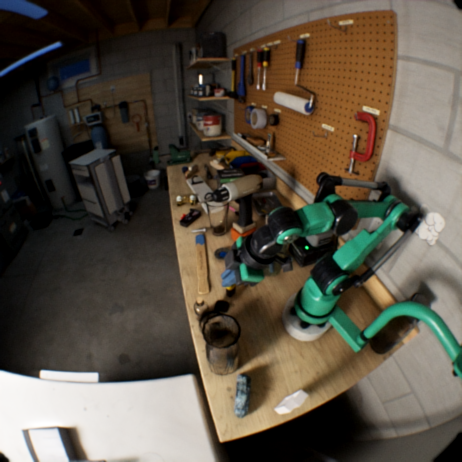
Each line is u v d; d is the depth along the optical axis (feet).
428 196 1.133
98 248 6.804
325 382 1.240
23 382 1.072
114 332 4.346
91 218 7.752
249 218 2.506
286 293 2.011
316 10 1.530
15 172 8.543
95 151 6.992
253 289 2.077
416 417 0.850
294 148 2.893
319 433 2.368
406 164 1.294
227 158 4.878
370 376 1.769
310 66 2.008
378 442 1.159
